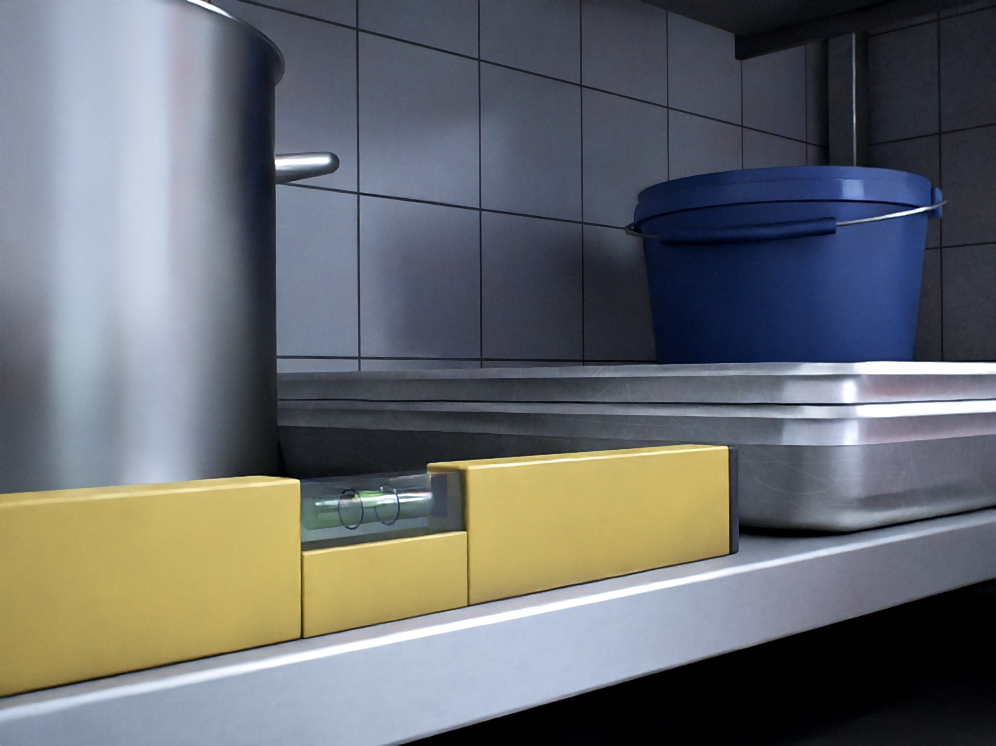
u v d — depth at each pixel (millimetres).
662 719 945
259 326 549
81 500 295
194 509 318
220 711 310
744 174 1014
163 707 299
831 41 1561
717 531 498
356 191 1050
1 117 444
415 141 1098
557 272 1230
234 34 526
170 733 300
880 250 1021
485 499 398
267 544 335
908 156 1547
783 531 571
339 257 1037
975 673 1084
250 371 538
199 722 306
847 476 554
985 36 1470
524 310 1196
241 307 530
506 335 1178
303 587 344
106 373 466
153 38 483
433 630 362
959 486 633
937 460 610
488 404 686
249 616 330
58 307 454
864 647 1194
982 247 1474
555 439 667
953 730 908
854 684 1049
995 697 1001
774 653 1171
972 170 1483
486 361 1158
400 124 1086
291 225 1002
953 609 1388
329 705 334
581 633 408
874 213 1014
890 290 1033
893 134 1562
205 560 320
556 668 399
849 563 533
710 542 494
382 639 349
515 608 390
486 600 398
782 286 1013
